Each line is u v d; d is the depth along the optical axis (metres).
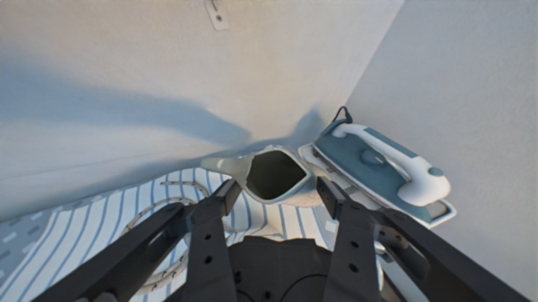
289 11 0.176
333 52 0.249
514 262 0.224
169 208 0.067
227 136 0.371
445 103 0.217
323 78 0.297
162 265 0.207
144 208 0.275
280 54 0.221
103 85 0.181
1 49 0.131
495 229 0.228
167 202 0.281
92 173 0.328
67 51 0.145
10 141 0.205
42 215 0.283
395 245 0.061
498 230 0.225
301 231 0.225
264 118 0.354
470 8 0.163
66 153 0.255
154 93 0.211
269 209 0.255
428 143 0.262
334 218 0.081
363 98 0.351
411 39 0.221
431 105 0.234
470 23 0.167
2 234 0.261
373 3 0.199
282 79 0.265
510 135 0.175
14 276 0.211
